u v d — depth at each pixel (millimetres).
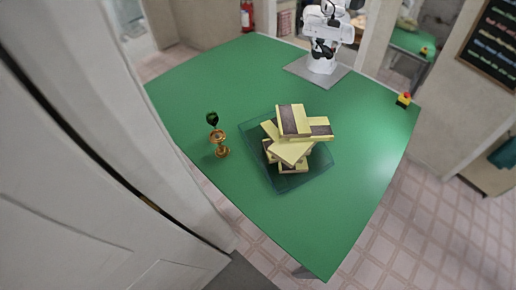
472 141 1149
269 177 678
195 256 718
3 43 99
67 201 214
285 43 1417
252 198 689
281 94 1028
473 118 1061
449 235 1245
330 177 734
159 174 412
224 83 1098
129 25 3560
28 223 163
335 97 1017
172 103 1007
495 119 927
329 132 696
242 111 952
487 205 1352
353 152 802
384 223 1373
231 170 757
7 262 143
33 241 175
